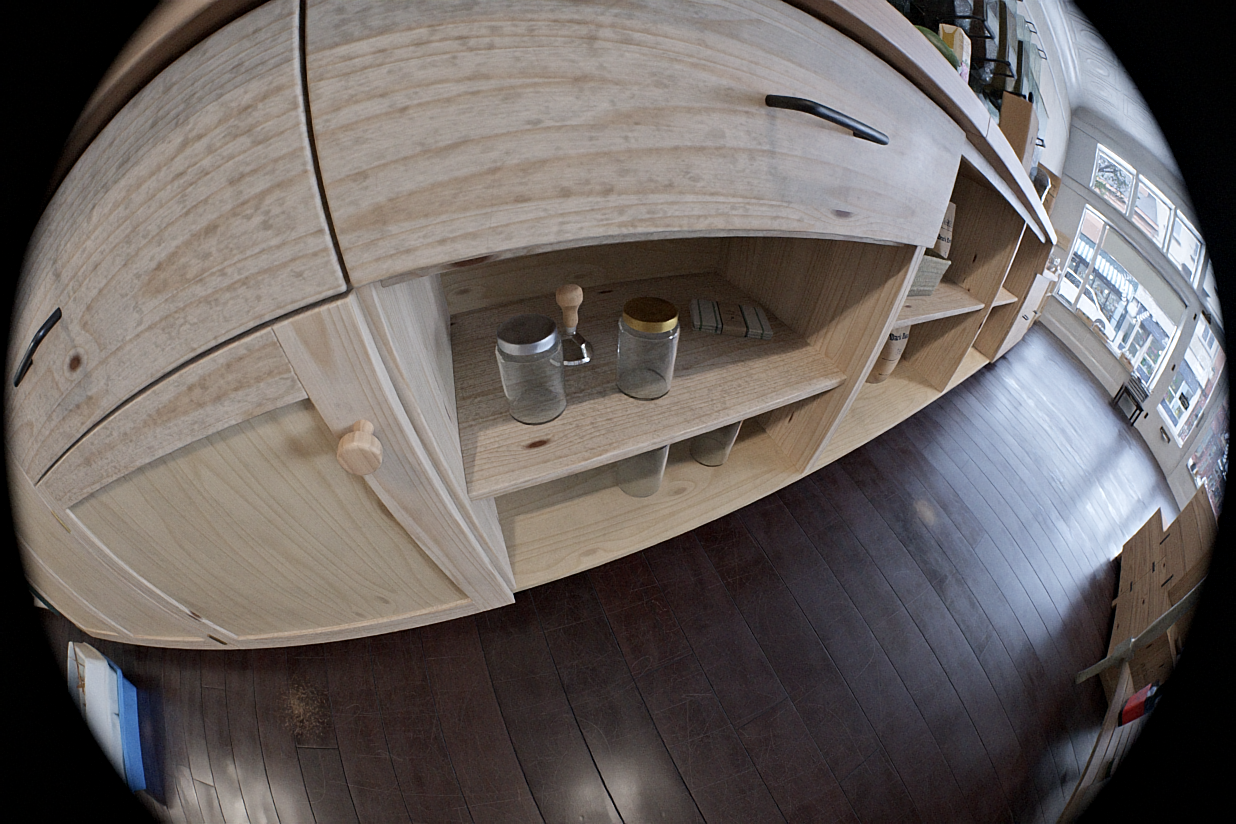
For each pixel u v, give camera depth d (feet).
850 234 0.954
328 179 0.407
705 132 0.608
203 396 0.483
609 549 2.085
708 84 0.530
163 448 0.458
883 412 3.018
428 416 0.975
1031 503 2.511
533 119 0.493
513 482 1.353
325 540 0.988
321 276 0.509
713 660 1.918
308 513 0.880
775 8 0.407
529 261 2.234
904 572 2.228
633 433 1.550
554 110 0.494
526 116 0.485
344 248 0.501
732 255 2.597
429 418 0.983
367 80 0.325
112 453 0.324
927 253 2.150
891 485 2.859
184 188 0.234
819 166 0.743
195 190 0.254
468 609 1.713
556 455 1.453
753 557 2.433
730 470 2.522
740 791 1.282
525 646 1.959
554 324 1.385
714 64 0.499
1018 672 1.269
